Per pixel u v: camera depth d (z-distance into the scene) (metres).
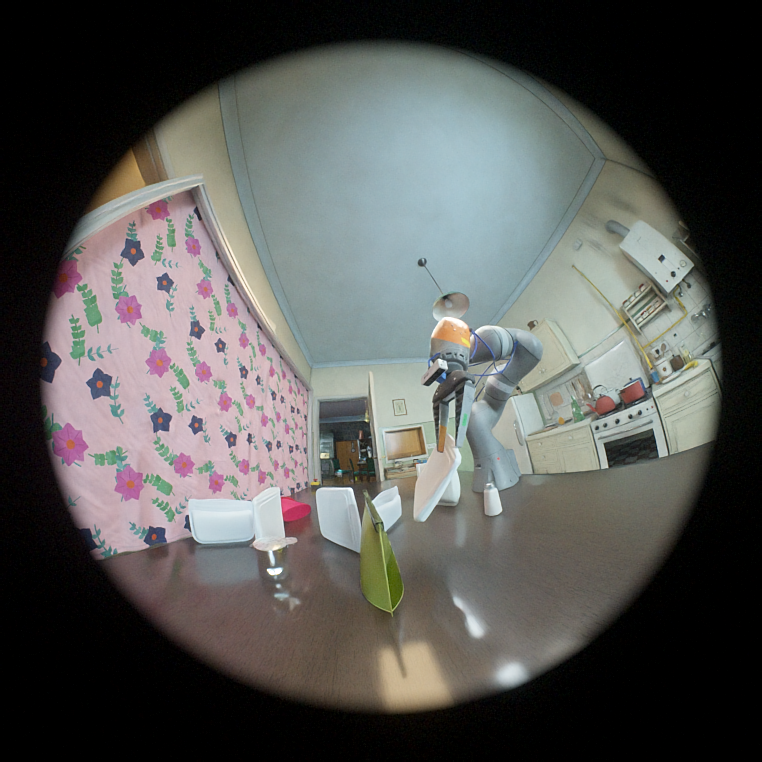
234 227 0.694
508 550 0.171
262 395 0.773
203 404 0.369
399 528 0.409
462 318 2.481
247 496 0.473
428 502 0.246
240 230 0.771
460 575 0.154
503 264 1.533
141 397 0.153
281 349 0.966
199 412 0.347
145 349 0.165
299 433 1.258
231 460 0.453
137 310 0.125
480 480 0.591
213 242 0.312
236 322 0.555
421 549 0.272
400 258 1.525
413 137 0.457
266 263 1.264
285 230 1.047
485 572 0.140
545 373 1.449
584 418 0.844
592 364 0.960
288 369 1.166
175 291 0.230
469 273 1.705
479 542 0.237
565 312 1.232
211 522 0.204
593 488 0.180
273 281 1.477
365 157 0.608
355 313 2.198
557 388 1.462
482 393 2.537
